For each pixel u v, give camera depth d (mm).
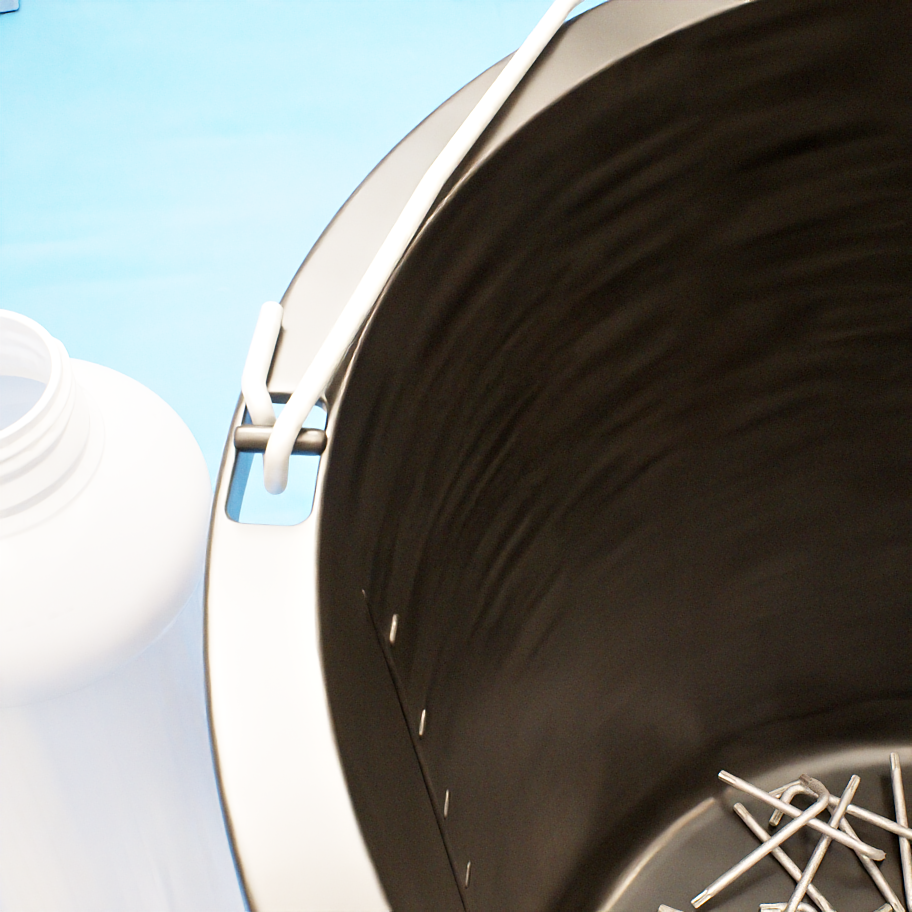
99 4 784
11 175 701
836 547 445
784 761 495
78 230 678
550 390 342
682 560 419
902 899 468
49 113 729
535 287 322
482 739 358
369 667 264
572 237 326
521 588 362
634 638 423
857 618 466
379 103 732
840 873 474
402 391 283
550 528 365
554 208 318
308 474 593
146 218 683
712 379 385
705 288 365
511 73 302
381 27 770
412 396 288
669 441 388
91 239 675
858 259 381
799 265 375
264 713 219
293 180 698
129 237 675
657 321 361
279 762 214
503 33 767
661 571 416
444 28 769
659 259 350
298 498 586
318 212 685
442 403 302
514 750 384
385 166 292
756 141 348
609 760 445
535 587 369
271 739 216
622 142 325
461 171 291
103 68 751
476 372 312
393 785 270
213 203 689
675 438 389
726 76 333
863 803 488
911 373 408
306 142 715
